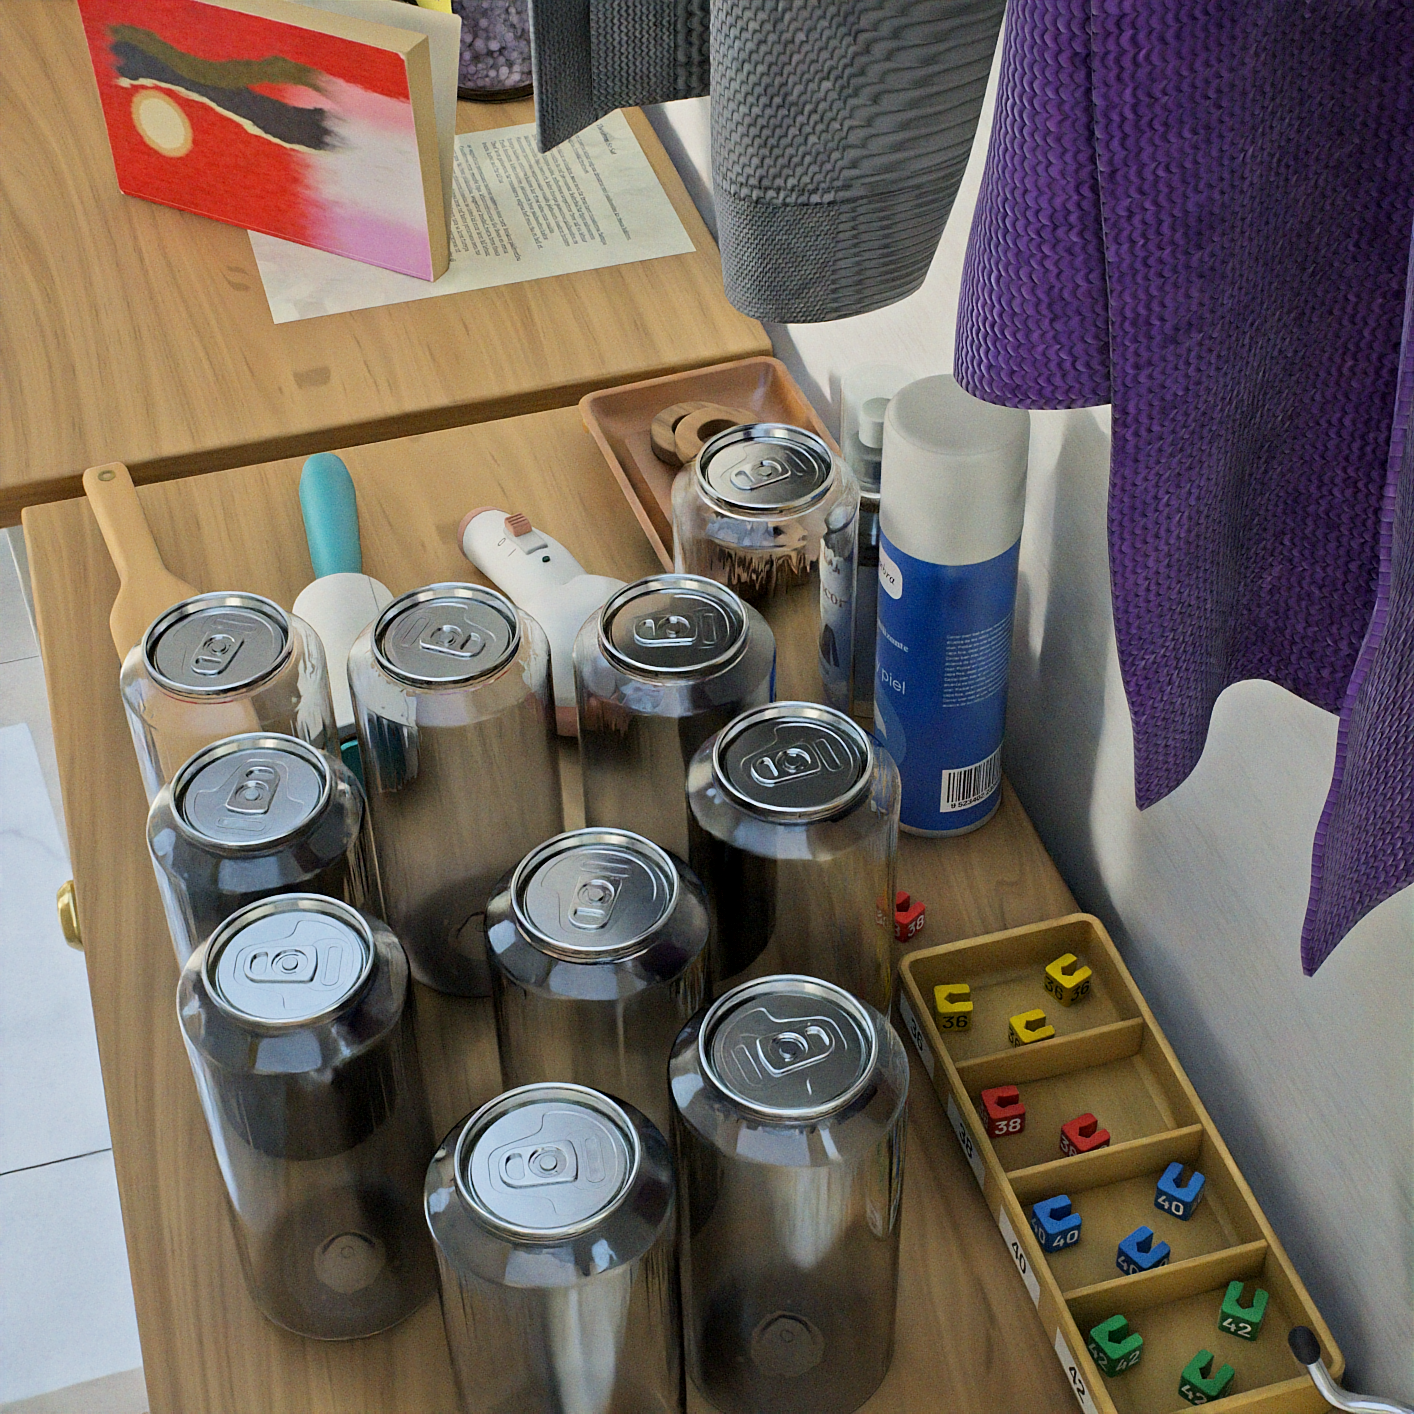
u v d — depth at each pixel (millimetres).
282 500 1227
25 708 2310
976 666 985
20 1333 1809
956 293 1054
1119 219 589
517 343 1325
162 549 1200
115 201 1439
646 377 1310
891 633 986
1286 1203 906
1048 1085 943
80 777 1084
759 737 859
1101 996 975
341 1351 867
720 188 843
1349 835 676
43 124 1507
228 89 1350
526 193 1437
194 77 1357
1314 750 804
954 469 917
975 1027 965
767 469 971
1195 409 640
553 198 1433
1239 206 603
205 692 877
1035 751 1077
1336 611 739
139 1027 978
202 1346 870
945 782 1026
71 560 1195
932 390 942
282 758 855
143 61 1367
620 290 1361
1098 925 974
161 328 1341
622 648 895
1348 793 662
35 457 1257
